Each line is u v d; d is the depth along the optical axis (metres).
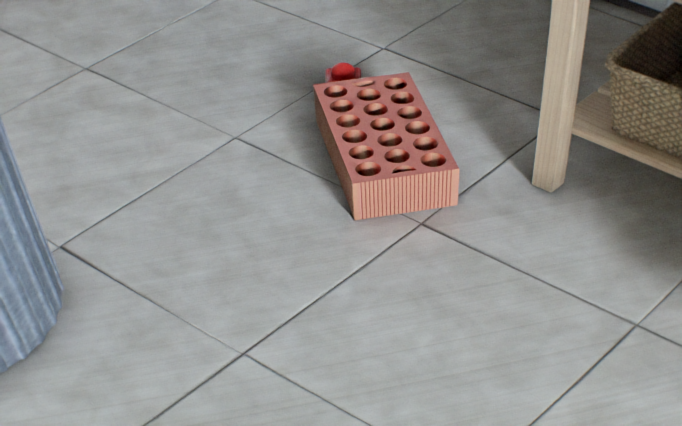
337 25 1.802
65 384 1.274
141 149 1.583
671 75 1.489
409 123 1.497
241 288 1.380
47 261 1.307
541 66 1.706
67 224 1.473
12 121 1.643
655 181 1.503
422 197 1.455
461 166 1.538
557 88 1.349
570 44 1.287
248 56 1.746
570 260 1.398
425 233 1.443
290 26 1.806
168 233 1.455
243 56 1.746
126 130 1.617
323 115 1.530
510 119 1.611
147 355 1.304
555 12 1.266
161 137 1.602
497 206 1.475
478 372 1.273
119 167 1.556
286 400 1.250
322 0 1.860
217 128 1.615
